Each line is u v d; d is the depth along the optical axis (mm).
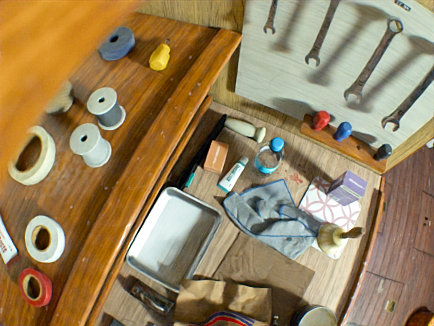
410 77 348
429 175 1605
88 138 335
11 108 52
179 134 386
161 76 441
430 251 1368
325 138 570
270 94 598
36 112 63
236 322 470
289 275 563
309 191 642
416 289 1266
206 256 582
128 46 448
